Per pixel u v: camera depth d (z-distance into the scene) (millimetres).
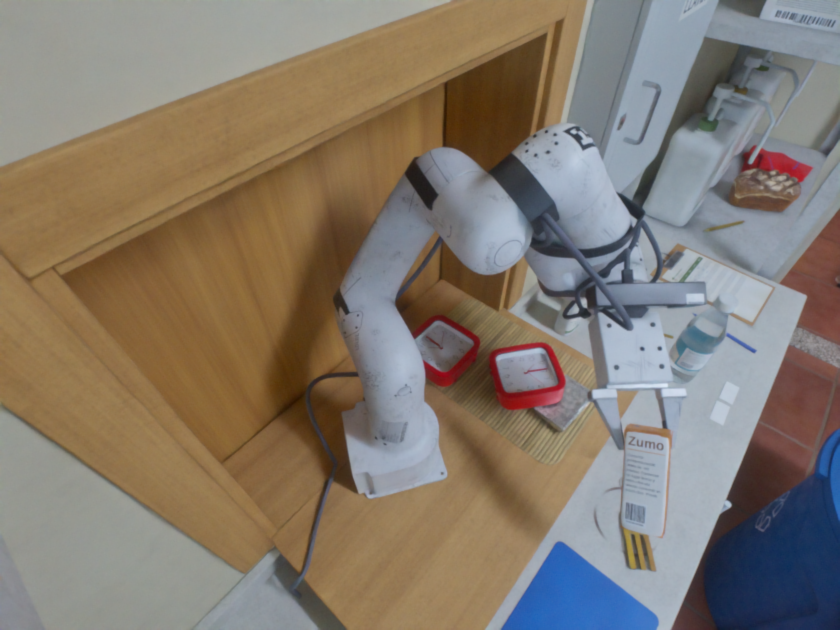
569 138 389
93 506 364
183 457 398
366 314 539
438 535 636
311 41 308
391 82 365
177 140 260
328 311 739
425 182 463
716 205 1335
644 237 1178
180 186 275
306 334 725
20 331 246
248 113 285
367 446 648
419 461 631
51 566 360
